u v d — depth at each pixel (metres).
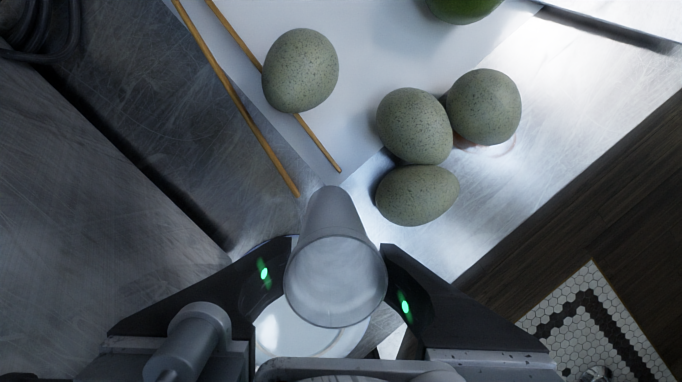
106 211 0.168
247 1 0.231
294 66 0.183
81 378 0.064
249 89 0.242
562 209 1.303
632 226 1.354
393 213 0.226
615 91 0.278
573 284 1.372
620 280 1.396
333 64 0.201
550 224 1.309
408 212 0.218
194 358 0.060
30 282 0.110
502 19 0.253
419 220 0.222
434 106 0.206
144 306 0.143
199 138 0.247
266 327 0.263
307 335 0.268
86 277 0.129
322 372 0.057
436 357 0.077
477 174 0.277
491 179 0.279
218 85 0.241
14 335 0.095
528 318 1.378
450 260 0.289
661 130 1.289
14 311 0.100
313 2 0.236
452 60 0.255
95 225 0.154
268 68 0.187
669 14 0.258
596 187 1.302
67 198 0.152
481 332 0.088
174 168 0.248
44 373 0.094
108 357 0.070
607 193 1.313
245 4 0.231
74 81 0.230
